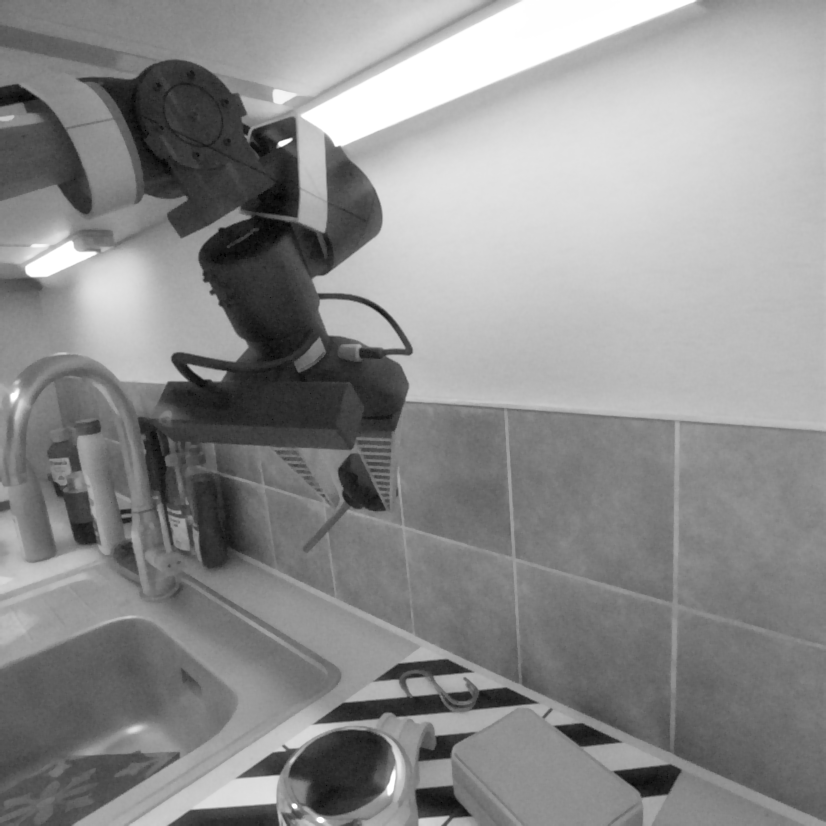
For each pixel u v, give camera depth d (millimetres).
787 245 341
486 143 475
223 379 391
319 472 461
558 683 529
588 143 415
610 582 468
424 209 536
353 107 429
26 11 293
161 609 790
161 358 1045
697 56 353
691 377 398
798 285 342
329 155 323
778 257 346
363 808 192
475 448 542
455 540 587
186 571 912
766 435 364
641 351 419
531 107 440
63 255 1010
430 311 557
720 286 373
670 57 364
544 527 504
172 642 714
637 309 415
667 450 413
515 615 551
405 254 565
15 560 1017
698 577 415
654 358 413
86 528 1058
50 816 563
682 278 388
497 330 506
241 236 310
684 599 426
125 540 946
